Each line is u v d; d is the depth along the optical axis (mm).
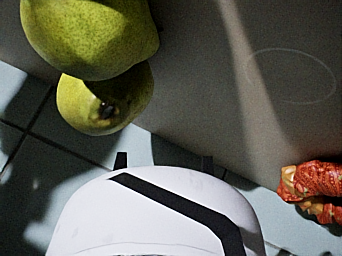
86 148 426
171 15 263
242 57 274
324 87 270
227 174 462
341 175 333
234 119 352
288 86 284
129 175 145
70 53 203
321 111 295
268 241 453
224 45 270
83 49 202
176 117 390
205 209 116
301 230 467
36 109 424
